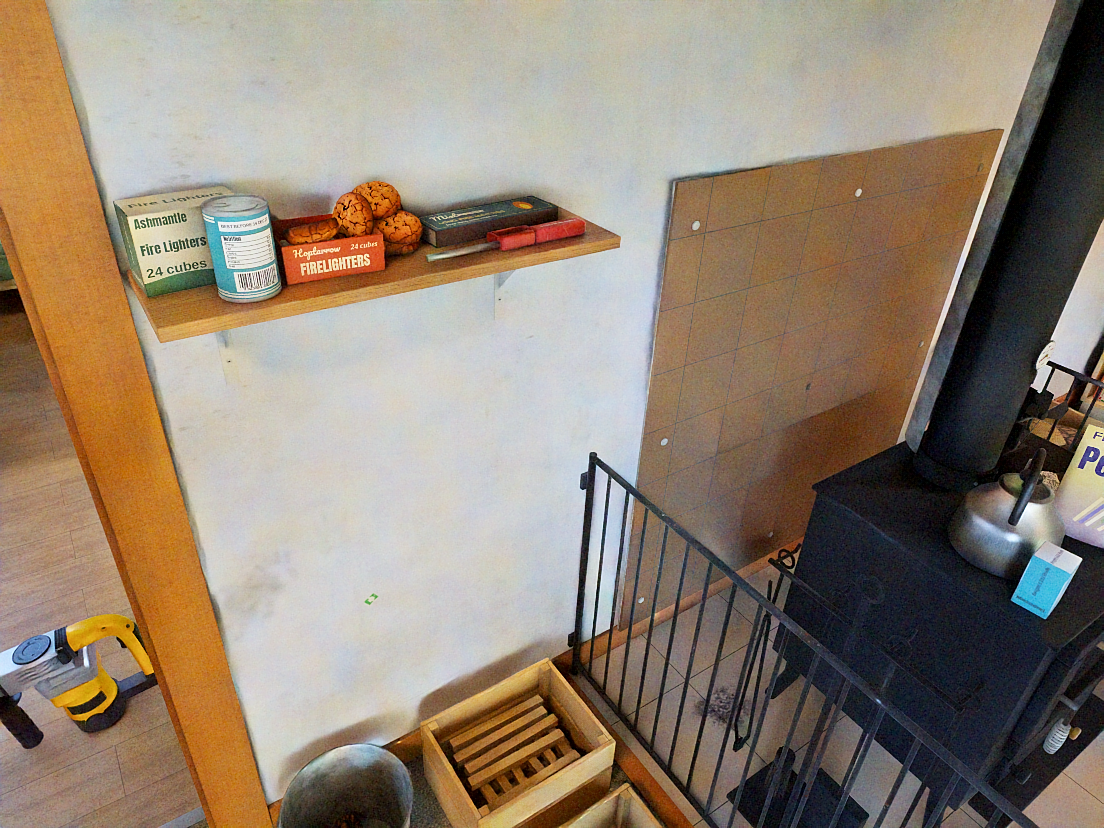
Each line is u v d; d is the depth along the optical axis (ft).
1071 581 4.663
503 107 3.858
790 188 5.199
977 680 4.738
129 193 3.102
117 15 2.812
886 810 3.945
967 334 5.039
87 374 3.279
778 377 6.211
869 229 5.957
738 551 7.223
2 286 11.881
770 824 5.562
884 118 5.625
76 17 2.748
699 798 5.757
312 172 3.474
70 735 6.034
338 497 4.420
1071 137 4.202
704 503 6.476
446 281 3.372
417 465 4.645
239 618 4.426
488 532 5.295
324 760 5.197
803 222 5.452
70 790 5.657
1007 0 5.796
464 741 5.611
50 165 2.860
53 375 3.257
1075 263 4.519
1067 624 4.361
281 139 3.333
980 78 6.073
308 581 4.588
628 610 6.593
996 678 4.623
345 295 3.129
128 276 3.203
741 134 4.881
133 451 3.550
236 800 5.039
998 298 4.763
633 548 6.183
